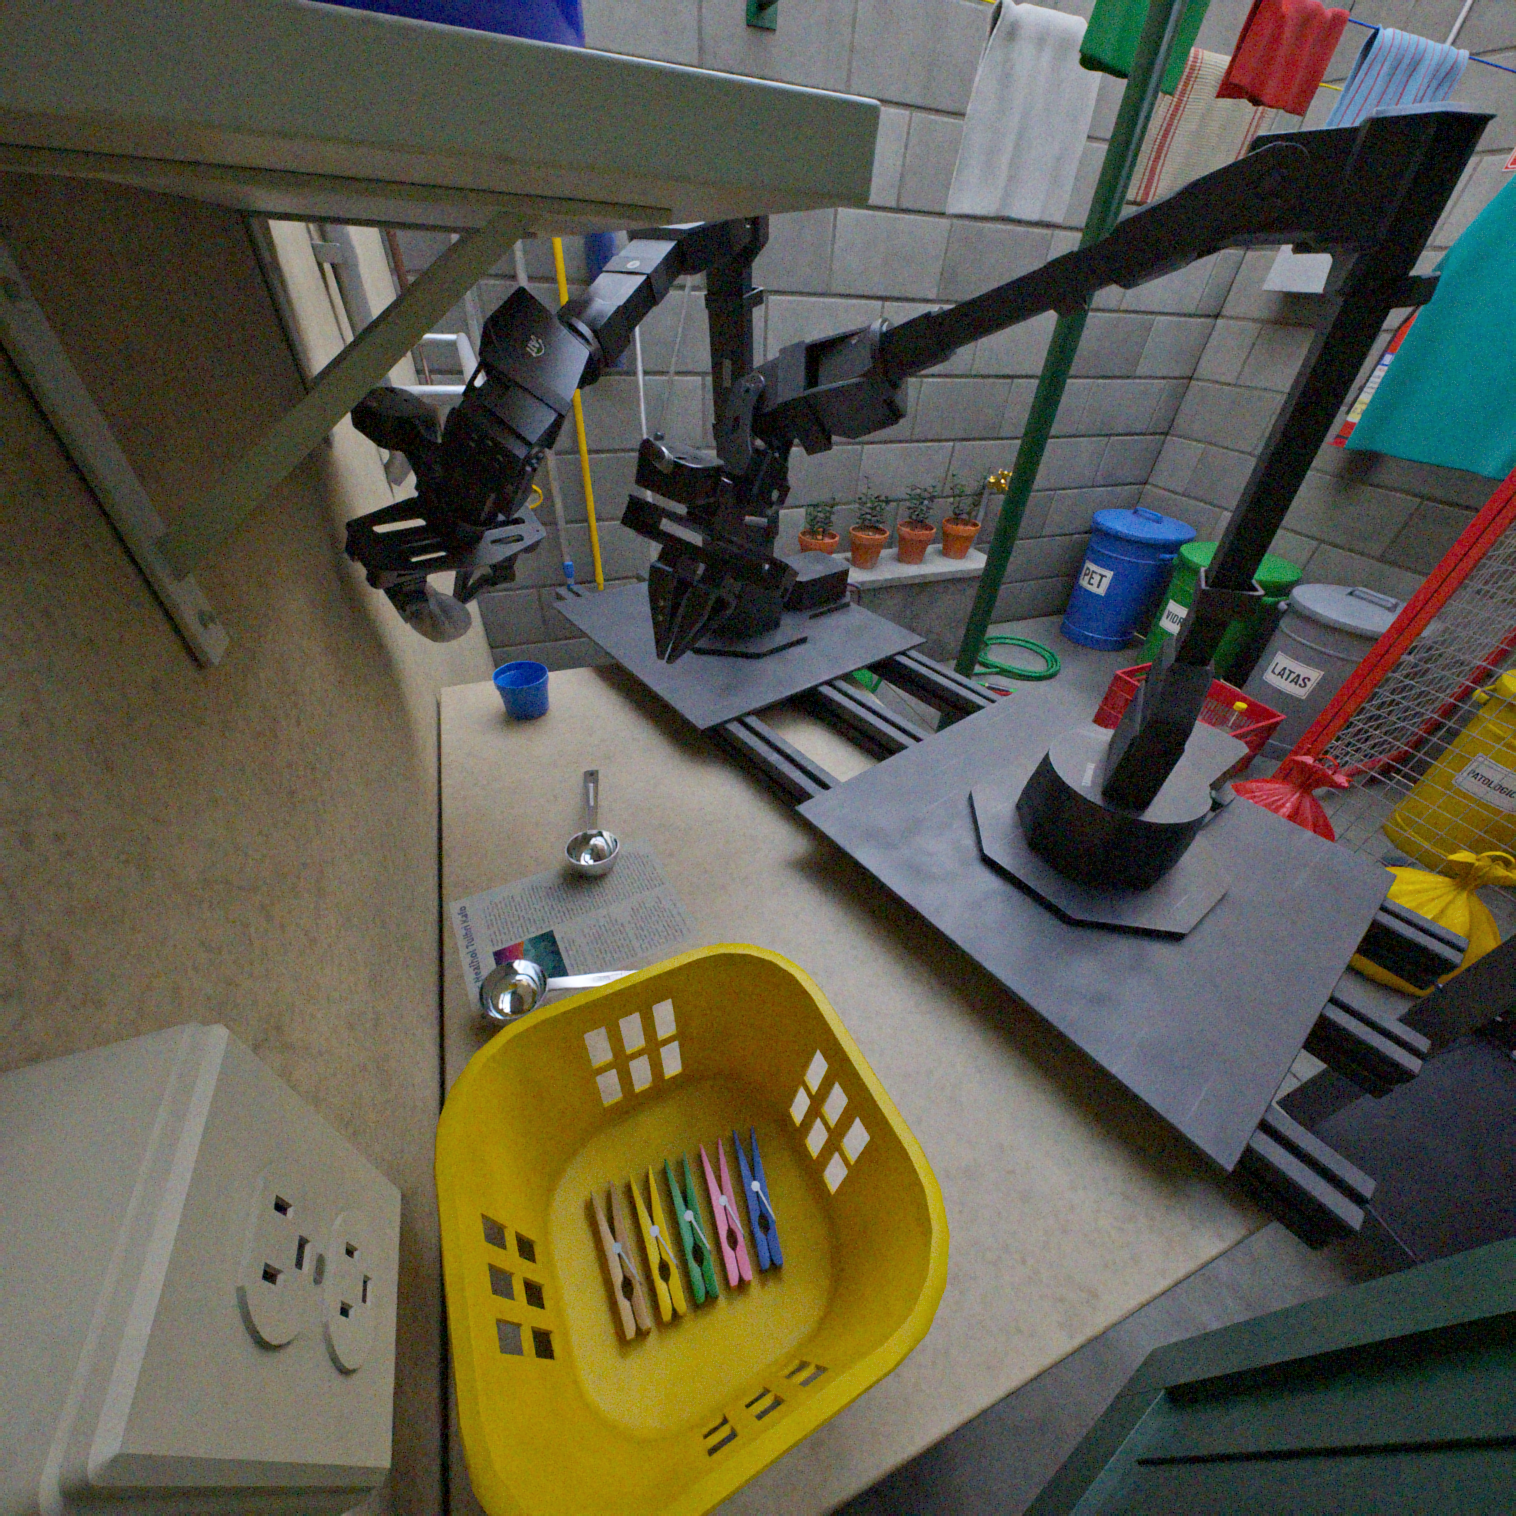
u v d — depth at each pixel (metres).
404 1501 0.243
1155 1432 0.787
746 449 0.449
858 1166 0.317
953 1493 0.851
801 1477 0.279
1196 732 0.596
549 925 0.503
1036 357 2.271
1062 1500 0.776
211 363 0.304
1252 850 0.549
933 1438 0.291
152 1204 0.105
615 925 0.507
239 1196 0.122
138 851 0.176
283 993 0.238
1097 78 1.436
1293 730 2.176
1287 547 2.398
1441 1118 1.094
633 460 1.977
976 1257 0.346
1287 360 2.275
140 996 0.164
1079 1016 0.414
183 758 0.207
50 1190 0.104
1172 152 1.602
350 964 0.310
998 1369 0.311
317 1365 0.135
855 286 1.904
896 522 2.489
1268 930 0.480
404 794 0.494
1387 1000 1.498
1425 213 0.268
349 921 0.321
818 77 1.577
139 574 0.206
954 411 2.283
